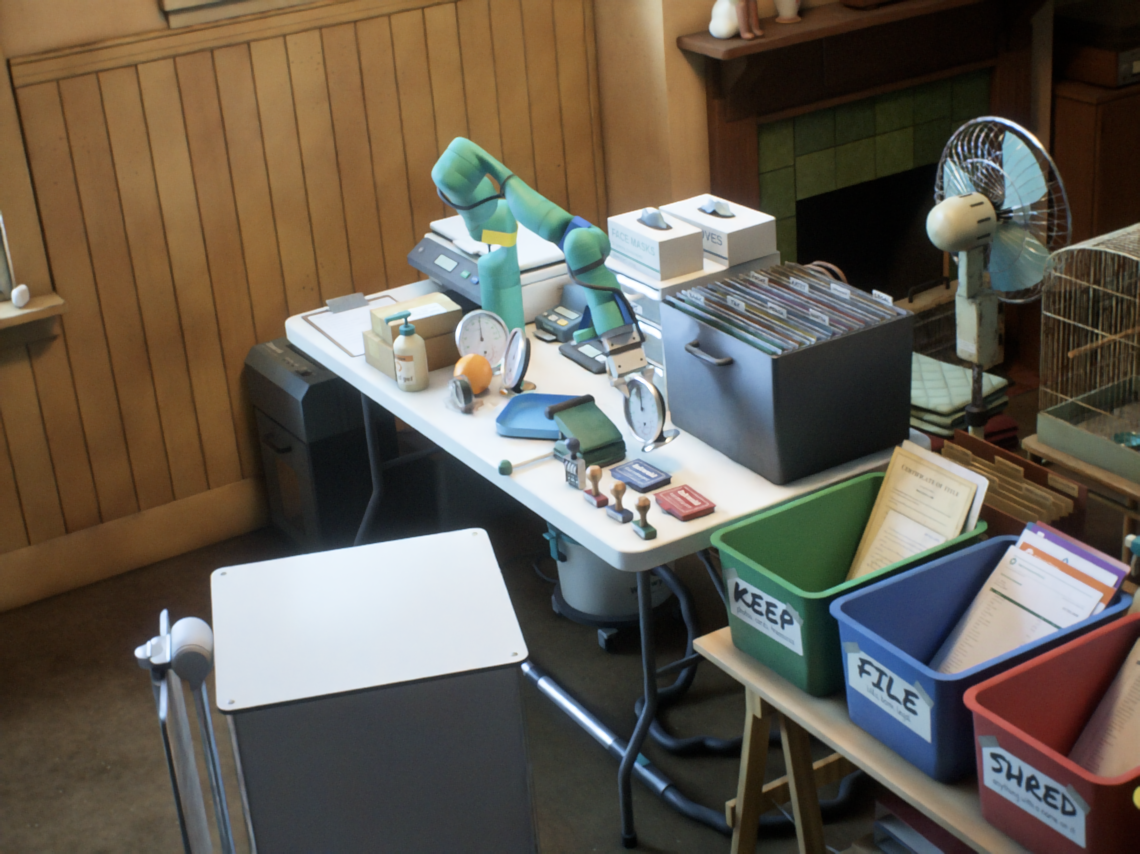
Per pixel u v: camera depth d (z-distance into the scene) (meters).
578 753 4.018
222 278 4.826
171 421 4.879
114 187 4.597
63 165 4.513
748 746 3.385
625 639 4.432
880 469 3.527
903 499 3.369
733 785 3.871
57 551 4.816
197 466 4.960
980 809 2.844
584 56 5.188
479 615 2.845
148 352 4.785
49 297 4.553
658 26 4.904
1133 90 5.682
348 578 2.984
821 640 3.101
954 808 2.851
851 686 3.042
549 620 4.540
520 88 5.113
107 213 4.609
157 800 3.977
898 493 3.380
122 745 4.180
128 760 4.124
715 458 3.592
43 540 4.796
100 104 4.513
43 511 4.770
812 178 5.301
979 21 5.420
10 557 4.759
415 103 4.959
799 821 3.302
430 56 4.938
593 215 5.373
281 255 4.894
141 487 4.894
